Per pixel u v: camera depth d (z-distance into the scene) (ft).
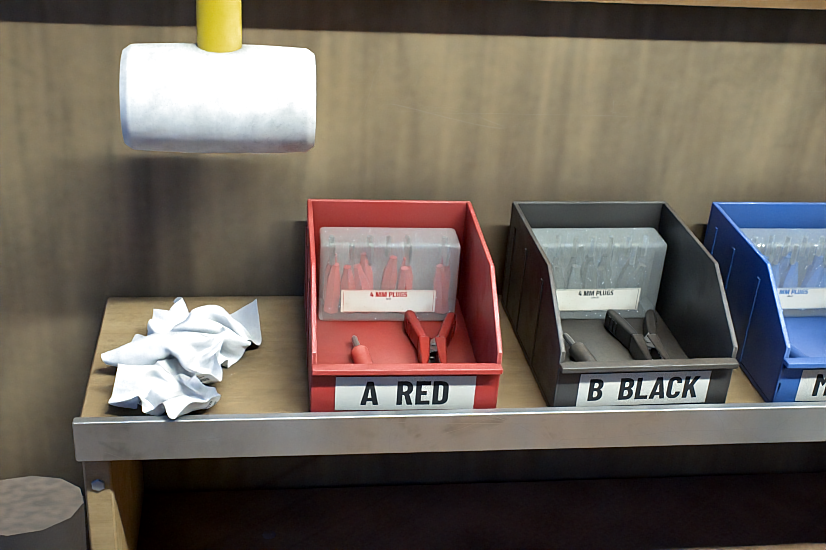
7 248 2.310
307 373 2.159
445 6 2.185
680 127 2.376
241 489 2.685
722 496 2.765
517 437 2.054
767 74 2.343
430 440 2.032
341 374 1.959
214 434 1.964
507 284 2.386
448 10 2.190
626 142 2.376
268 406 2.053
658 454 2.801
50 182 2.253
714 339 2.150
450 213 2.336
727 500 2.752
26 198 2.263
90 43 2.131
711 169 2.434
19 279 2.347
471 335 2.264
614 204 2.380
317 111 2.254
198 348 2.080
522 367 2.229
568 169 2.389
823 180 2.483
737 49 2.307
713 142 2.403
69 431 2.543
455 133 2.316
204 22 1.867
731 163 2.433
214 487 2.672
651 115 2.354
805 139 2.428
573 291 2.345
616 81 2.307
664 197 2.452
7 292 2.357
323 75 2.220
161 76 1.849
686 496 2.755
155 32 2.137
